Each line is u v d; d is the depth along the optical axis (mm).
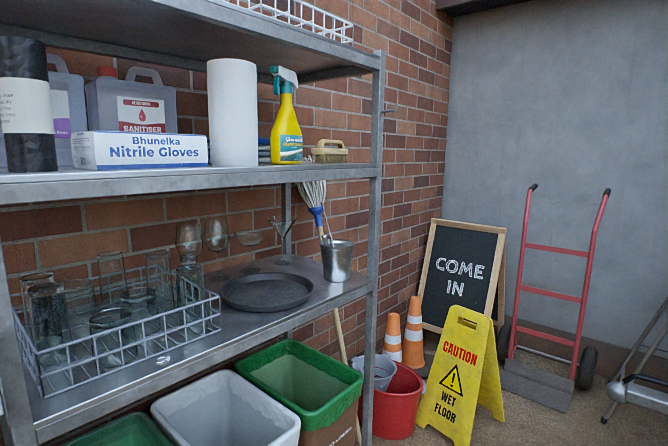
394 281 2360
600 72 2017
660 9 1807
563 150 2193
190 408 1206
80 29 805
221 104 790
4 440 848
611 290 2118
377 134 1125
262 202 1470
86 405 592
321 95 1643
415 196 2426
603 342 2168
